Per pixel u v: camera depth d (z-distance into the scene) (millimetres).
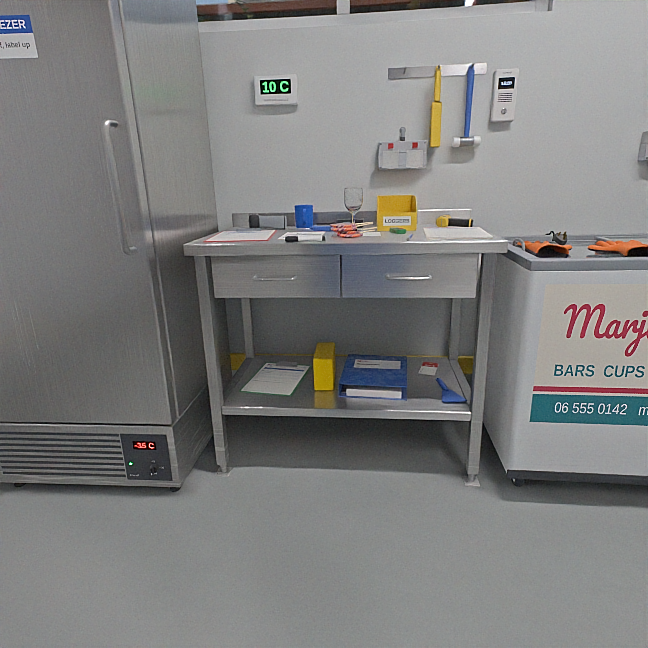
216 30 1954
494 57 1851
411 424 2179
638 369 1460
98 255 1456
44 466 1717
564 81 1855
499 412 1722
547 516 1583
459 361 2213
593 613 1241
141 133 1398
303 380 1963
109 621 1249
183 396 1711
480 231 1642
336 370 2057
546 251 1647
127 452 1664
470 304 2154
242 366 2128
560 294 1412
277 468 1872
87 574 1399
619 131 1890
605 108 1870
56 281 1495
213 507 1660
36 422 1678
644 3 1760
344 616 1241
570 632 1191
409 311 2191
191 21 1786
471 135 1941
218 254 1546
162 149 1536
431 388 1861
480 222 2041
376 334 2241
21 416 1663
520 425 1555
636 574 1357
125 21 1314
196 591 1328
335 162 2022
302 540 1499
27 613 1283
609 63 1824
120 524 1594
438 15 1865
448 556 1425
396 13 1876
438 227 1867
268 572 1383
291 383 1927
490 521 1564
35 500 1730
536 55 1837
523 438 1568
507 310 1625
